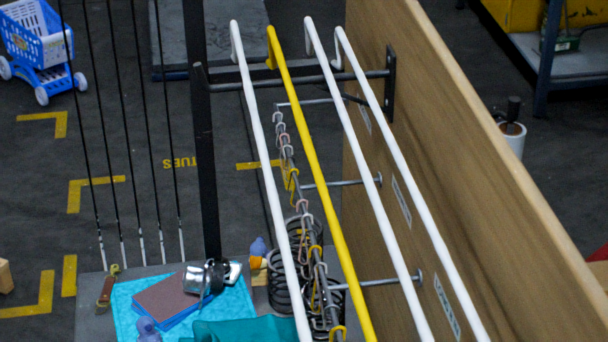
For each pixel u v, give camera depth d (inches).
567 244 31.28
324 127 156.97
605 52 162.70
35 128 157.36
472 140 39.23
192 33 63.07
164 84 65.38
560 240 31.49
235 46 53.88
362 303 35.75
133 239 132.53
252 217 136.57
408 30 47.77
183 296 69.02
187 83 169.78
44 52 157.63
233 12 186.24
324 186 42.14
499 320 38.13
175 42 175.51
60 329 117.70
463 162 40.79
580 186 142.40
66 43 62.27
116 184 143.71
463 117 40.14
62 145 152.95
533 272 33.80
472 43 182.13
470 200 40.35
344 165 70.37
